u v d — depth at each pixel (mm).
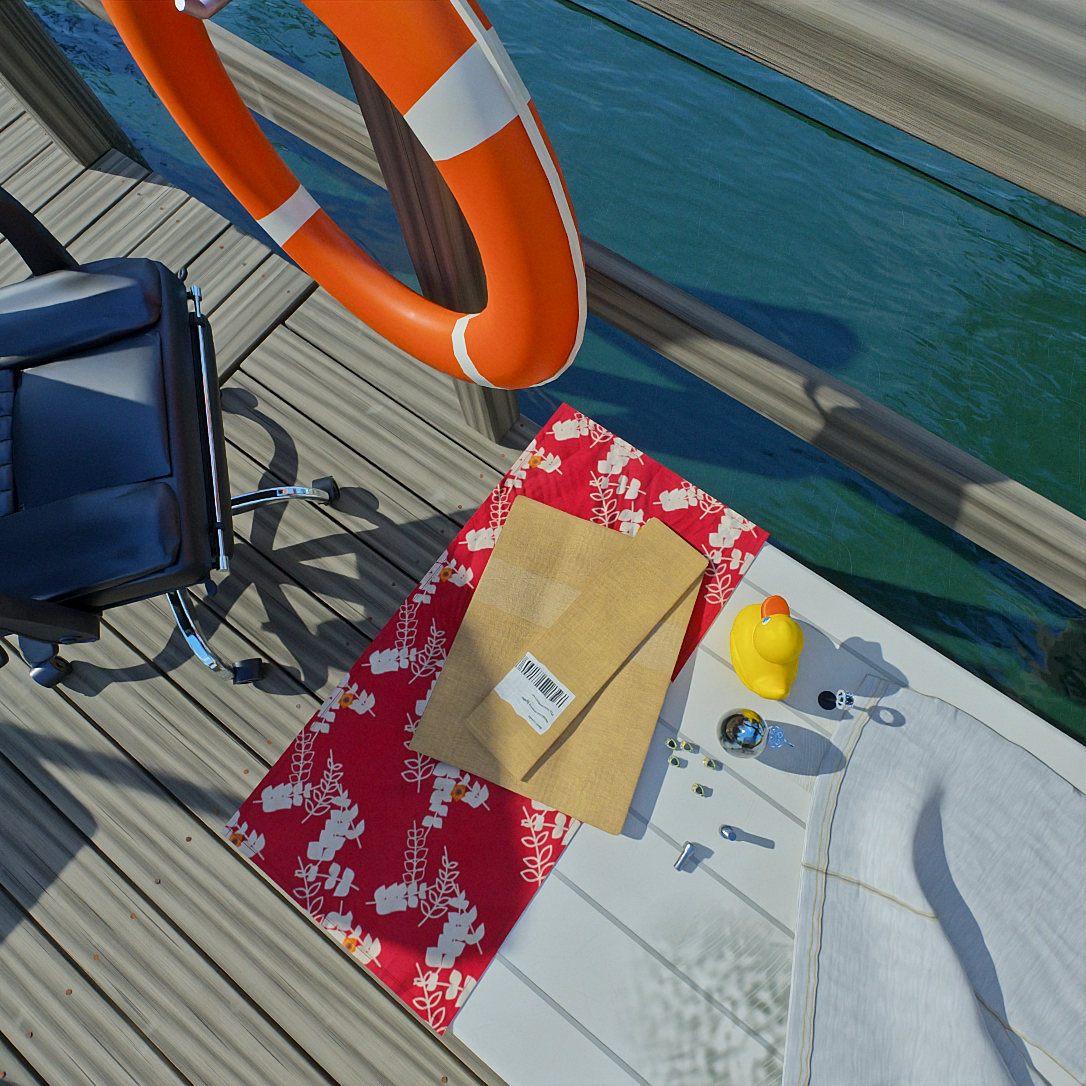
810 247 2078
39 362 828
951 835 540
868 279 2036
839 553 1768
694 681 588
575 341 581
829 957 515
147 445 764
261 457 1282
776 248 2080
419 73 375
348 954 1016
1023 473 1826
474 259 788
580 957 524
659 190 2163
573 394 1937
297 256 780
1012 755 557
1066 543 622
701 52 2332
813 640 597
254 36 2431
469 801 561
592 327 2007
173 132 2294
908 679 584
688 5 315
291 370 1341
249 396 1325
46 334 812
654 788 562
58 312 813
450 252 738
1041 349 1945
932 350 1953
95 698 1146
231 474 1273
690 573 608
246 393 1327
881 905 519
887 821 531
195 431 826
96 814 1088
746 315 2006
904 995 501
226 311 1389
